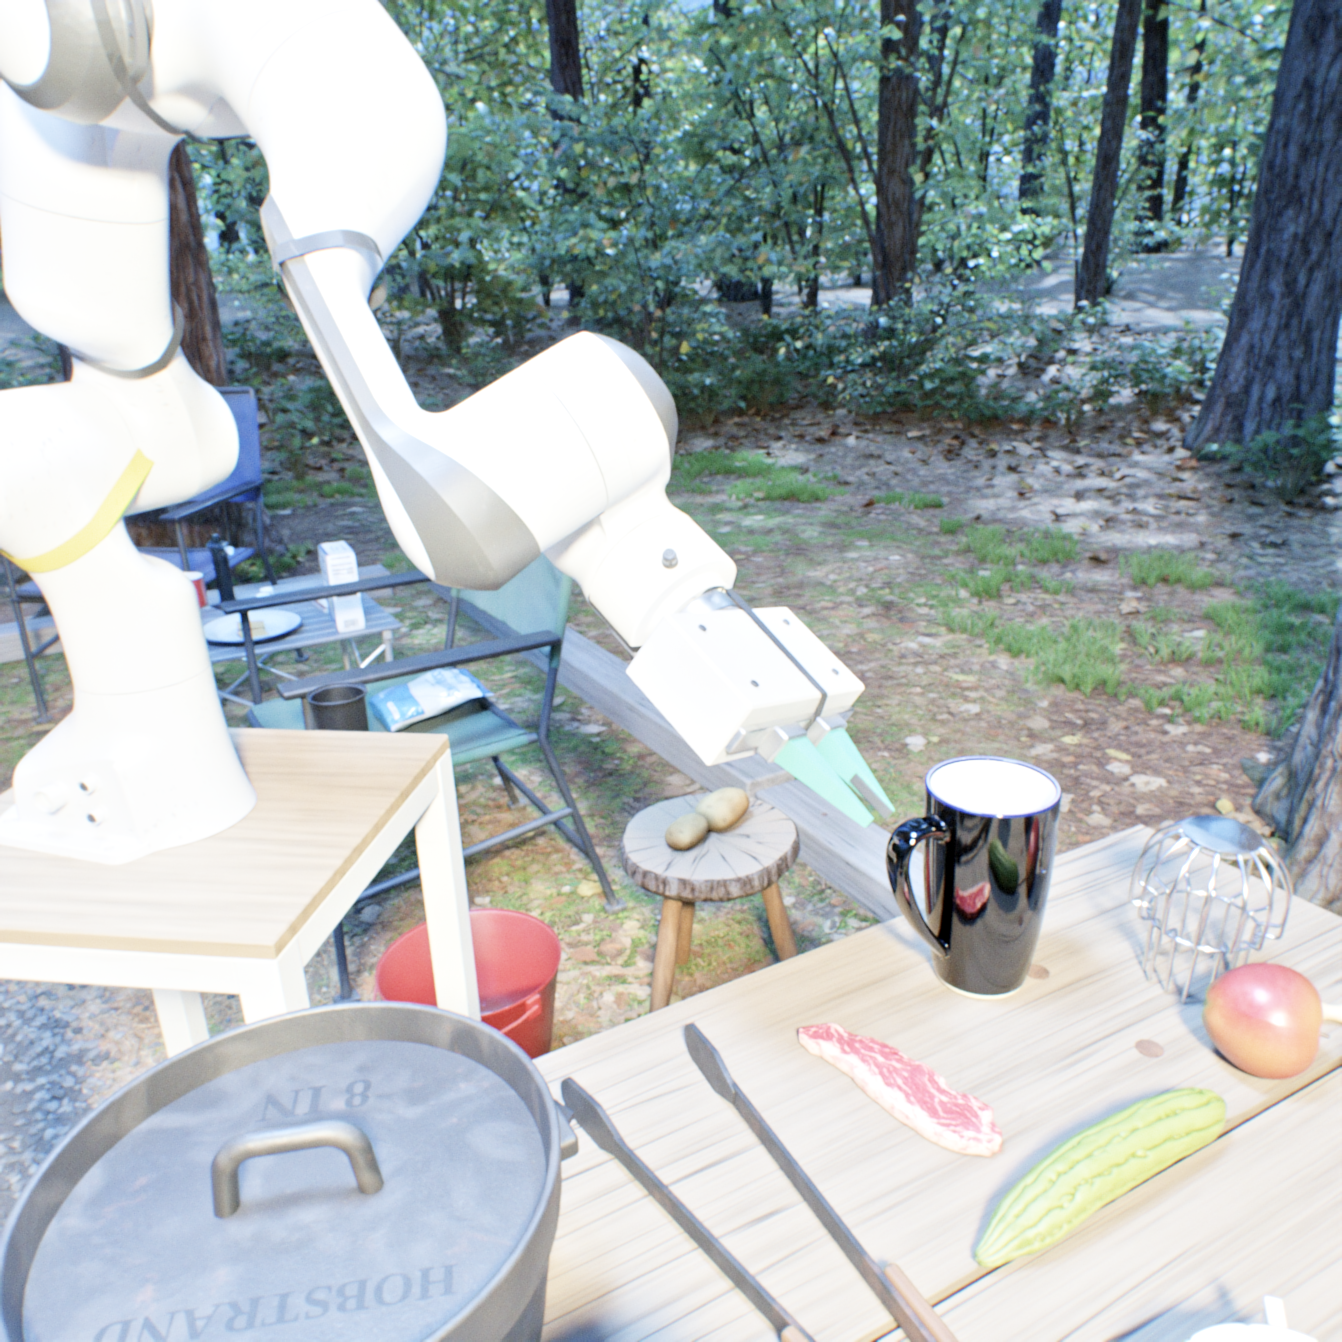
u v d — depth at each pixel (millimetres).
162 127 741
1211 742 2968
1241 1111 683
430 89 677
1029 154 20379
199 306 4555
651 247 10314
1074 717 3146
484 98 27219
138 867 972
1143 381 7119
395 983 1795
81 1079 1911
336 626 2727
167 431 930
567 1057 746
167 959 882
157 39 687
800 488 5973
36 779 1007
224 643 2672
